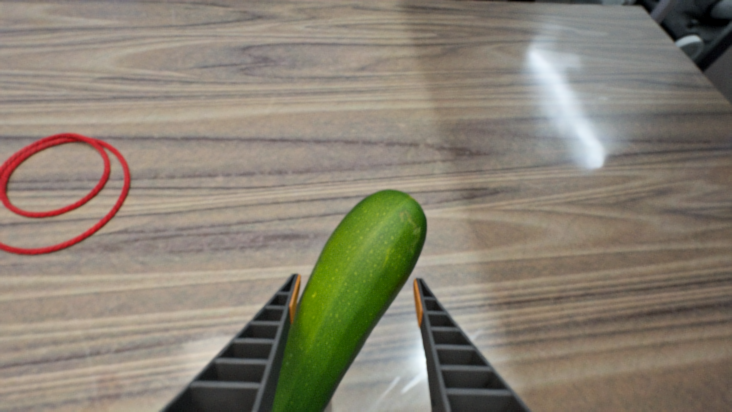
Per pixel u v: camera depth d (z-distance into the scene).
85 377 0.320
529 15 0.716
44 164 0.426
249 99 0.516
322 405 0.200
